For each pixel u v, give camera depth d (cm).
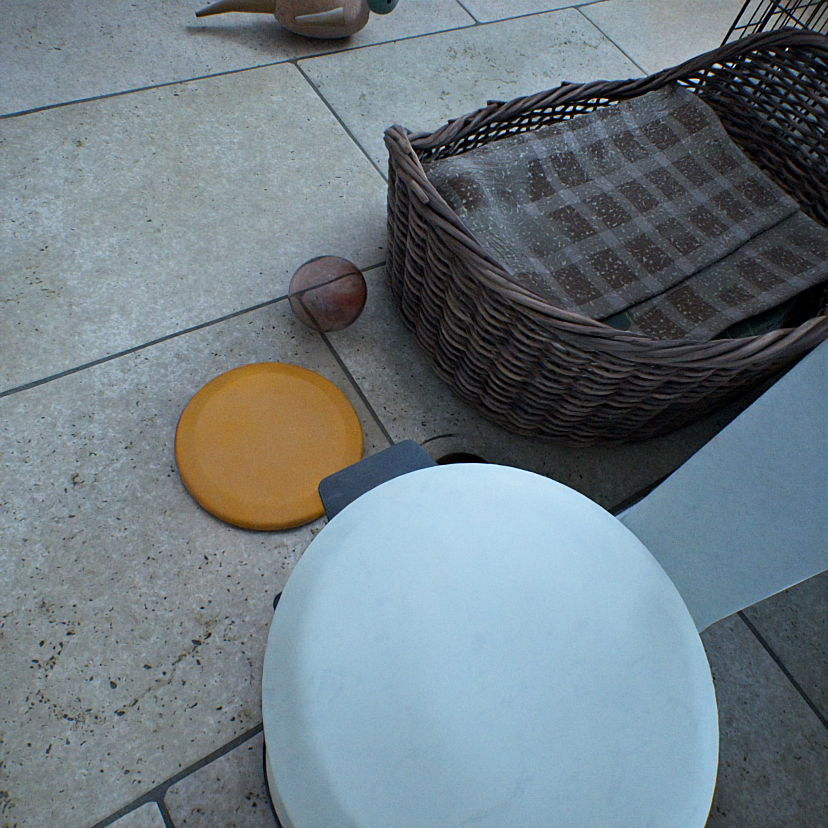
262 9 116.7
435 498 39.8
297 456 78.6
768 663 78.7
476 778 31.8
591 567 38.6
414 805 31.4
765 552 44.8
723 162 109.4
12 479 73.7
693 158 108.9
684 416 85.5
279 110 111.2
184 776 63.1
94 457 76.5
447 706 33.0
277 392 82.4
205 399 80.3
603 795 32.8
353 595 35.9
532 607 36.1
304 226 99.5
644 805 33.3
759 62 109.3
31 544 70.7
